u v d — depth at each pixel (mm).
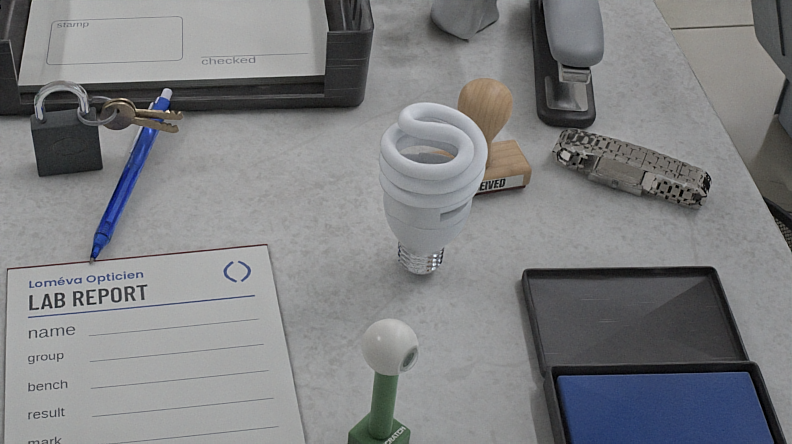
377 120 763
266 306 643
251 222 696
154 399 597
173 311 642
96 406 594
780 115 1836
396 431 556
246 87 787
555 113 750
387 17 849
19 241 689
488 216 692
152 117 725
